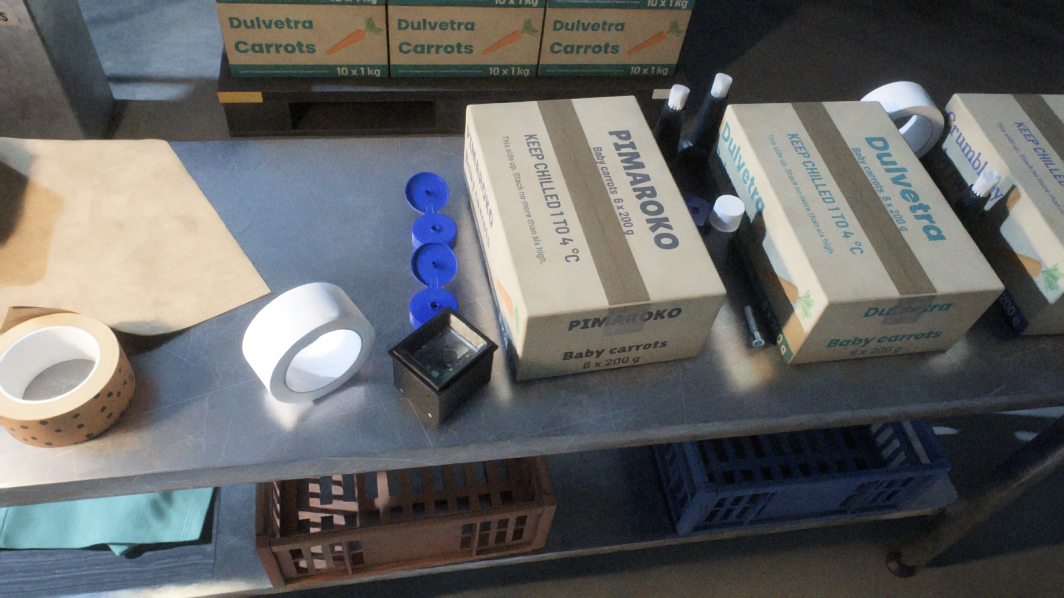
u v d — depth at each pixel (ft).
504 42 6.470
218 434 2.358
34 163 2.928
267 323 2.235
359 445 2.388
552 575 4.672
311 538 3.357
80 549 3.761
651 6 6.418
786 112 3.050
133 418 2.359
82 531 3.787
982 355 2.887
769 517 4.173
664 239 2.559
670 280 2.453
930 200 2.827
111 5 7.529
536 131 2.814
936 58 8.614
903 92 3.246
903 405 2.718
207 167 3.022
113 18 7.412
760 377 2.713
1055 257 2.781
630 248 2.517
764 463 4.409
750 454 4.434
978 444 5.588
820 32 8.674
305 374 2.450
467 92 6.596
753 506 4.003
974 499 4.184
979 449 5.563
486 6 6.202
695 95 7.718
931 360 2.846
